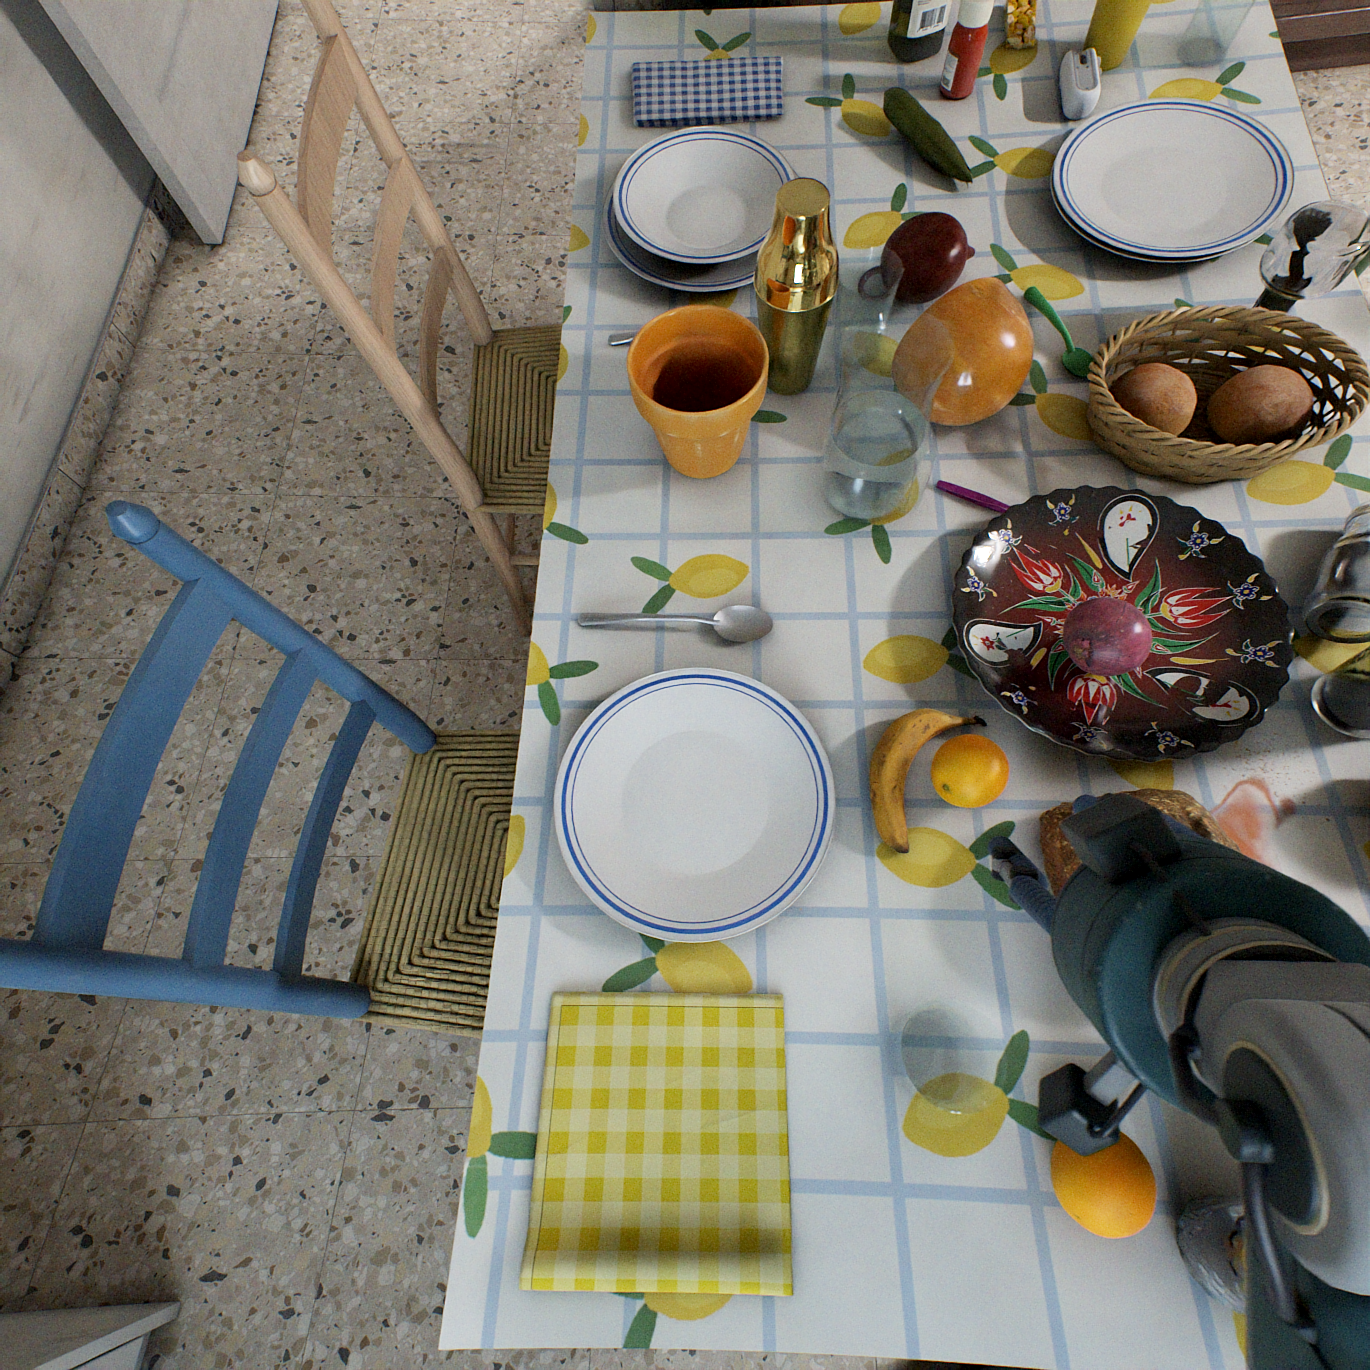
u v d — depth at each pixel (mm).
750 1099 679
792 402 978
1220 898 332
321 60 1035
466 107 2382
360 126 2357
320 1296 1285
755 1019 701
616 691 833
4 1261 1323
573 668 845
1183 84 1159
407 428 1947
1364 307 997
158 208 2159
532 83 2416
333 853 1546
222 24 2261
